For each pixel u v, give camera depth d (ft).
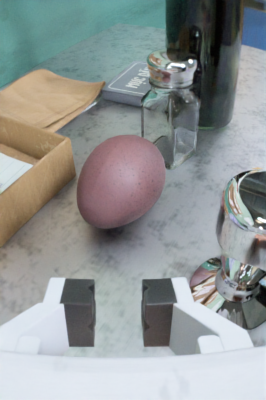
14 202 0.798
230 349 0.250
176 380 0.191
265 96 1.334
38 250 0.805
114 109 1.256
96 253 0.796
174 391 0.182
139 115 1.220
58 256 0.792
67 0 1.645
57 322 0.311
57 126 1.167
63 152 0.897
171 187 0.948
